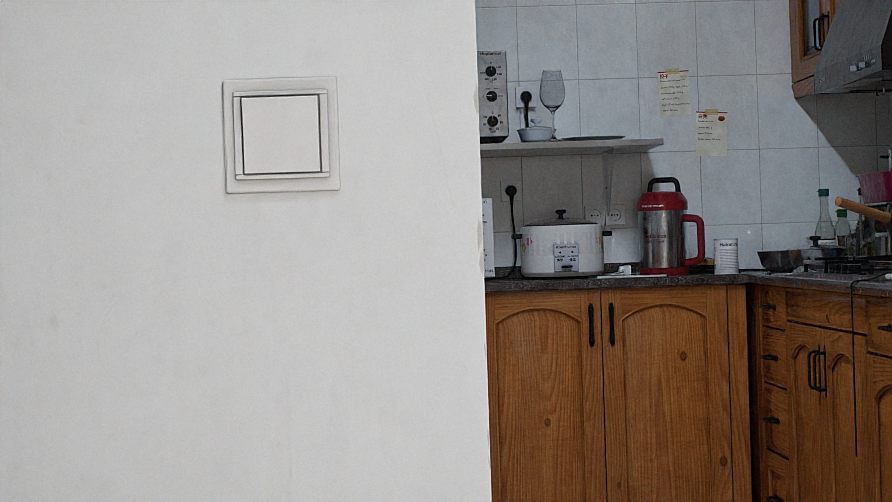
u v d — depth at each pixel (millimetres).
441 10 1322
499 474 5711
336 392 1320
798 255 5554
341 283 1320
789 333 5247
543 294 5714
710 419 5730
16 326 1313
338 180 1314
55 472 1314
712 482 5730
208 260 1317
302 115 1305
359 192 1320
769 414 5565
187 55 1317
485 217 5778
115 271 1315
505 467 5721
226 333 1318
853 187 6244
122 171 1315
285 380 1319
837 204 4444
